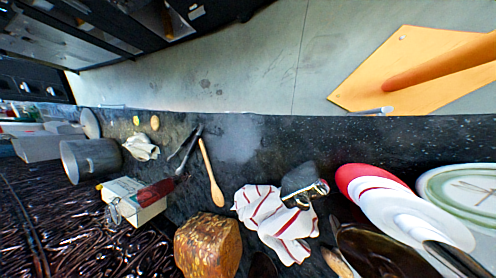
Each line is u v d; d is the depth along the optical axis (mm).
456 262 103
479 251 191
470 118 175
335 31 868
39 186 970
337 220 195
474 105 697
